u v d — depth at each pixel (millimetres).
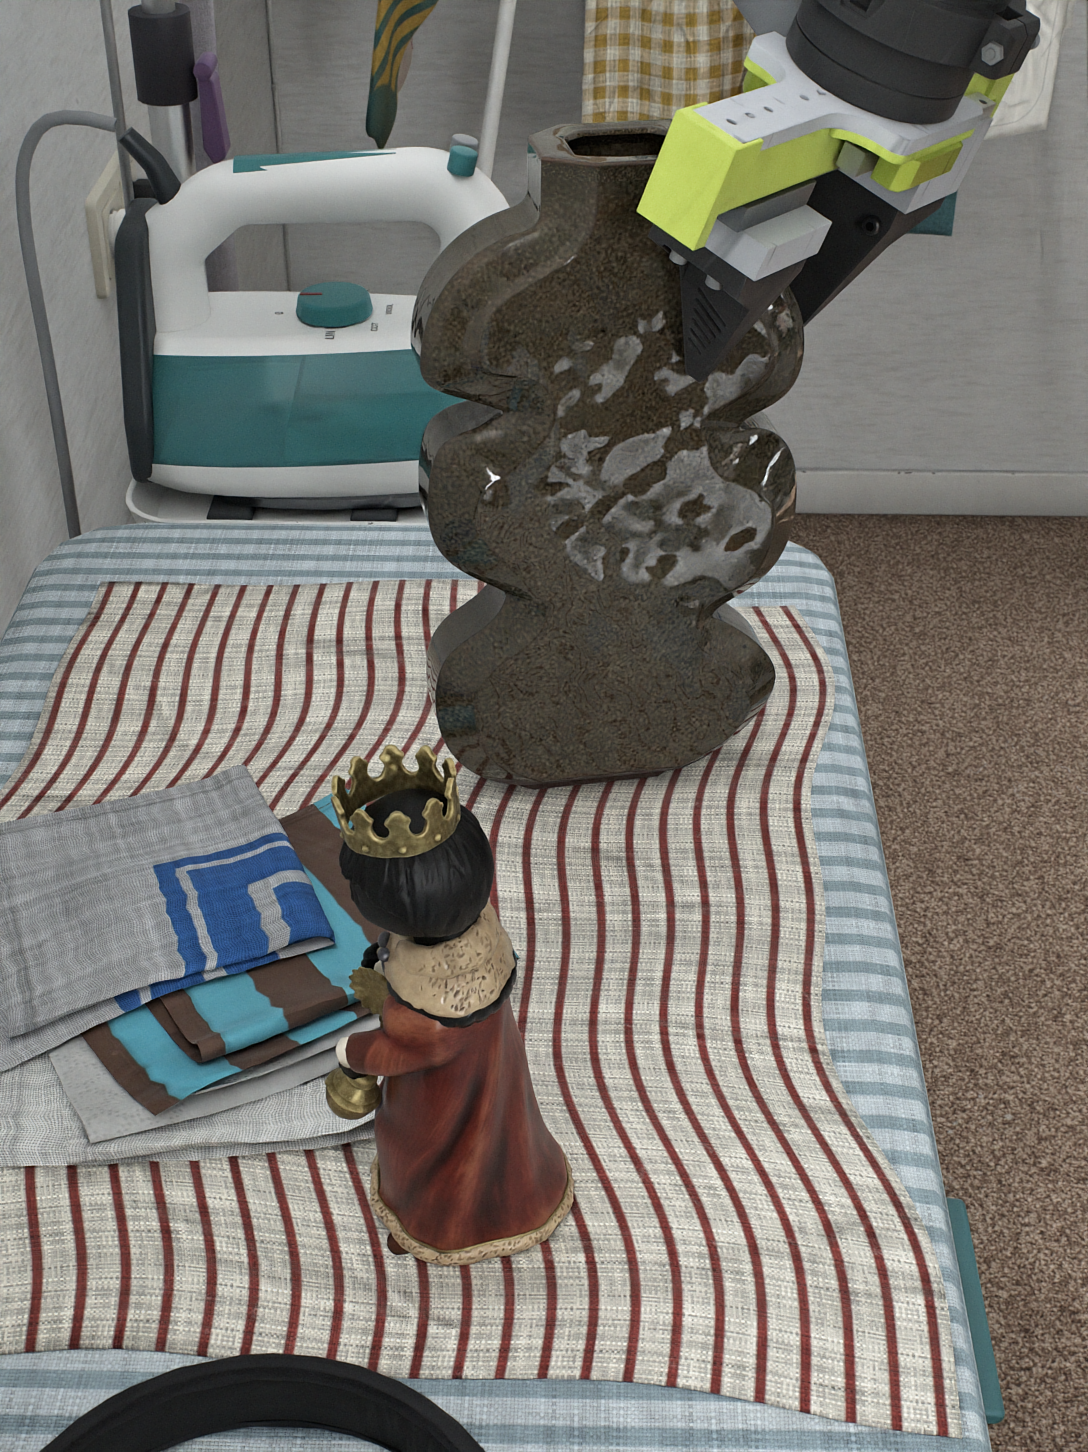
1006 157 2523
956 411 2717
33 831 737
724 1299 566
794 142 582
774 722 802
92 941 671
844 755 788
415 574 902
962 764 2303
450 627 734
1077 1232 1733
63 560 914
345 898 691
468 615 732
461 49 2466
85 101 1575
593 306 652
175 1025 642
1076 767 2298
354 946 671
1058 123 2498
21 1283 571
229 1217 591
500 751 739
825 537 2741
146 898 686
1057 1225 1739
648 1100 630
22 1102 626
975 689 2431
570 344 658
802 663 838
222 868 702
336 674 833
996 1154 1807
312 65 2481
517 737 737
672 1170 606
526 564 699
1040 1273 1696
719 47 2037
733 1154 611
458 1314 561
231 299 1013
